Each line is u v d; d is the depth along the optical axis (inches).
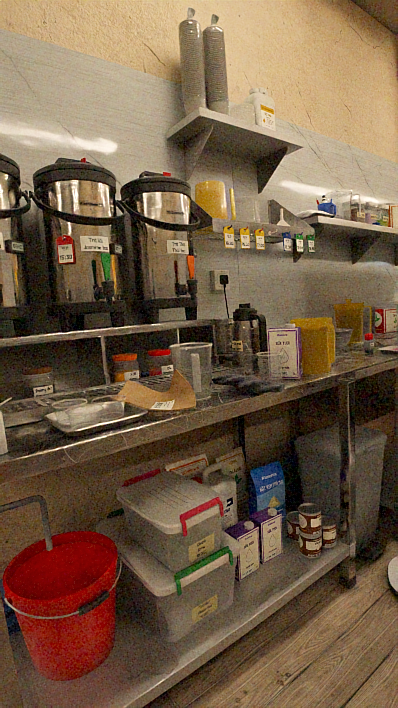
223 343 59.67
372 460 58.54
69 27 49.05
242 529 47.75
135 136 55.65
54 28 47.92
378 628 45.55
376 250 96.97
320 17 80.01
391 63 98.60
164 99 58.15
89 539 42.82
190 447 64.98
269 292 74.16
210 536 40.35
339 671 40.38
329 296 85.80
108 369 53.19
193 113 52.81
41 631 33.19
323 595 51.96
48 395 40.49
